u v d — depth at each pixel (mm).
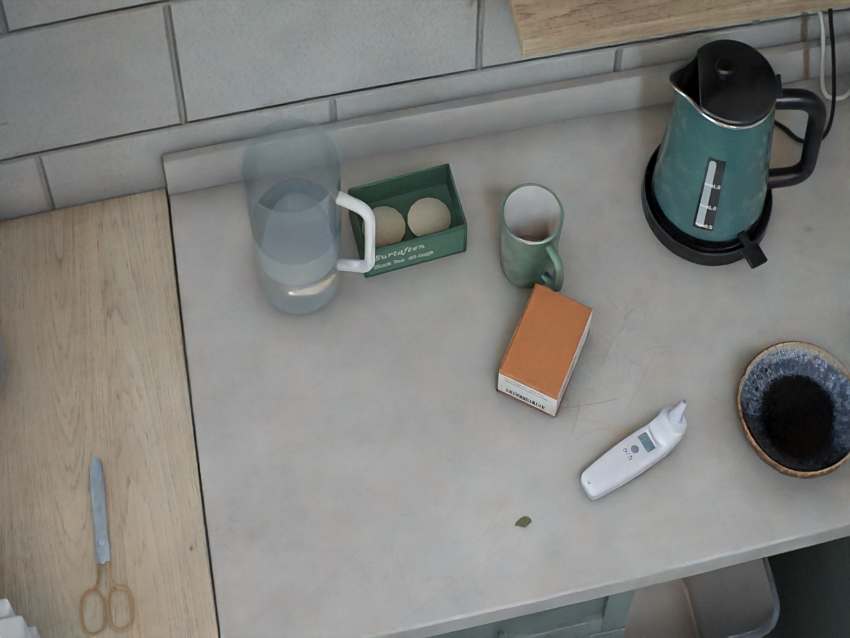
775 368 1929
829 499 1865
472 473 1875
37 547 1815
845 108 2154
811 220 2061
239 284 1996
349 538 1831
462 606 1793
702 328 1977
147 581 1799
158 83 1920
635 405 1923
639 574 1816
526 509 1853
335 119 2048
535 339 1910
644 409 1920
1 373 1904
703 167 1919
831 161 2109
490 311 1983
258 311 1977
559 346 1906
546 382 1882
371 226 1859
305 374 1935
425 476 1872
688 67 1914
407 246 1978
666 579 1840
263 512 1845
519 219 2006
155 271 2003
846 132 2134
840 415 1900
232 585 1799
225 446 1885
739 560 1850
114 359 1940
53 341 1950
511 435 1900
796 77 2168
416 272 2009
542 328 1918
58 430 1890
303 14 1889
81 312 1971
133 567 1807
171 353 1945
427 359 1949
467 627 1812
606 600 1907
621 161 2100
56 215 2042
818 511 1857
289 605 1789
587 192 2074
